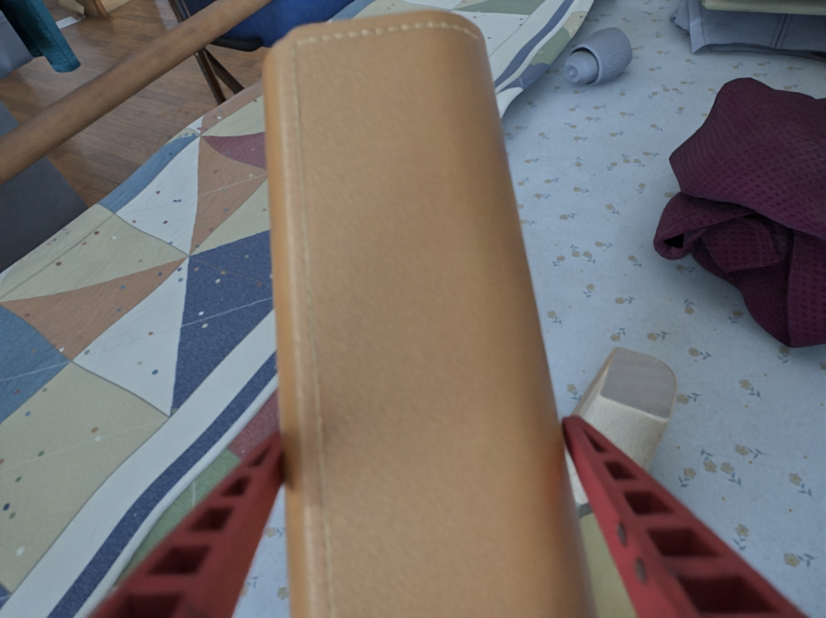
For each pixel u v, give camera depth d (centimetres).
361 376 11.0
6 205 121.0
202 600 7.5
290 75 13.2
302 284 11.6
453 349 11.0
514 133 66.4
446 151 12.3
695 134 51.9
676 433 39.7
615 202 56.0
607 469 10.4
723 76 67.6
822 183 40.7
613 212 55.1
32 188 125.5
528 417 10.9
